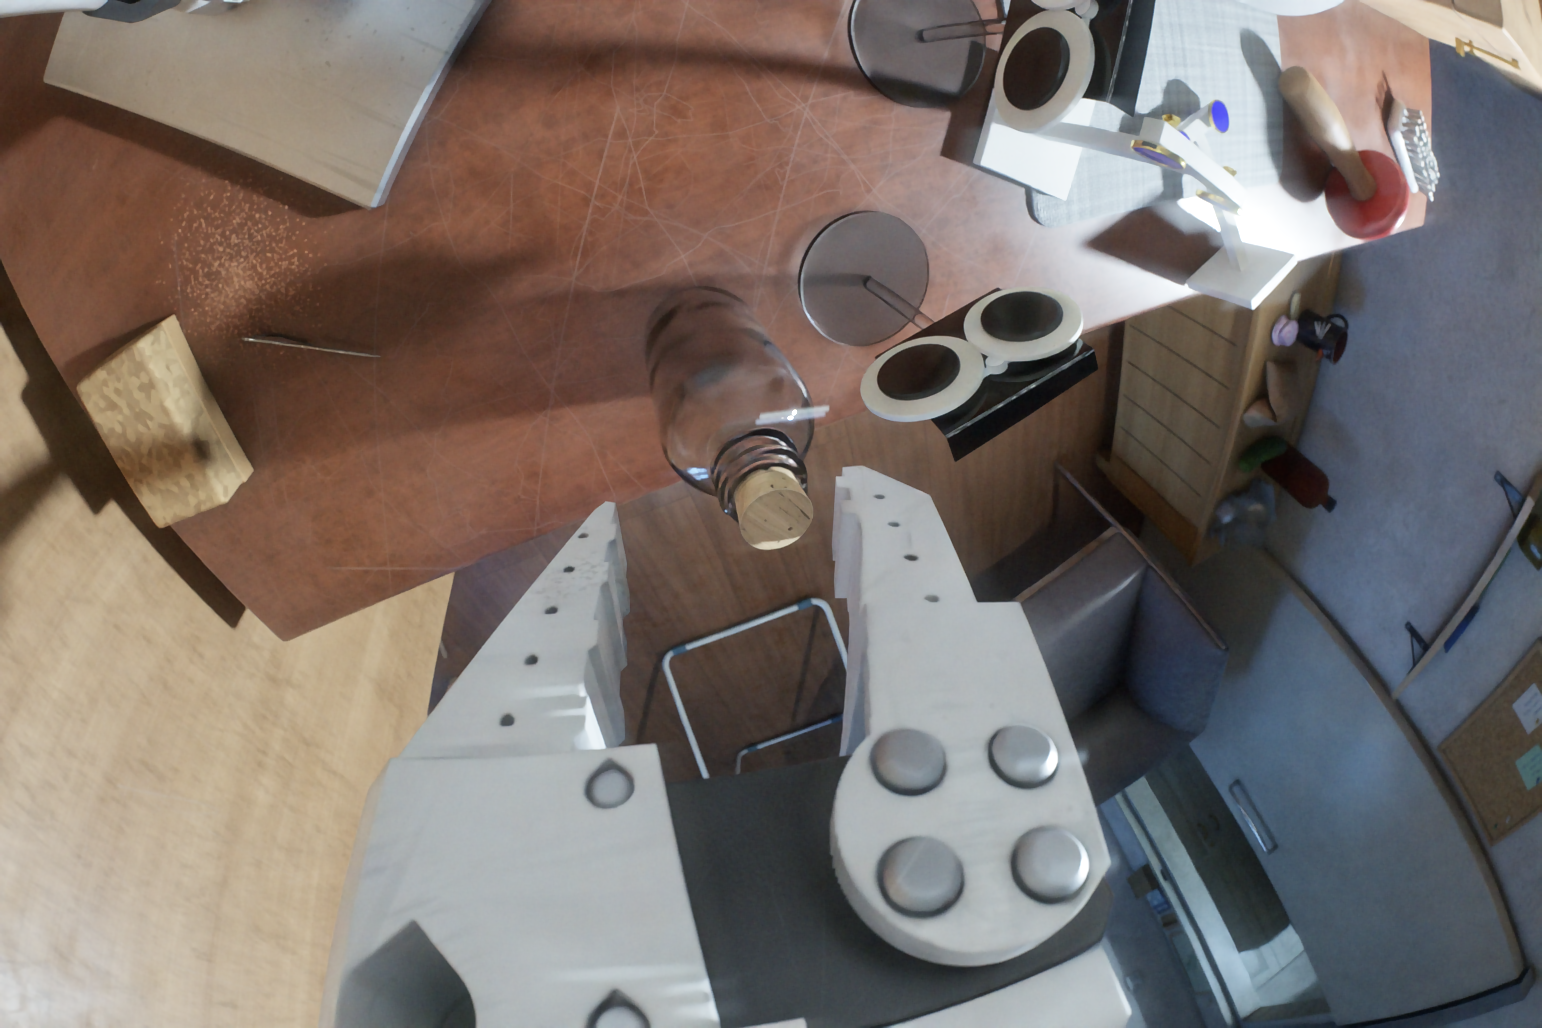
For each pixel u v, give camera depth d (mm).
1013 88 95
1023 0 90
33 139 68
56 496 144
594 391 196
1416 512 635
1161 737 1315
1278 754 1164
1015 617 54
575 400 196
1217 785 1510
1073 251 194
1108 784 1355
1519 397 305
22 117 59
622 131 146
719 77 141
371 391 176
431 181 141
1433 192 368
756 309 189
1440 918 370
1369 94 139
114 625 166
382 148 123
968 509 1504
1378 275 587
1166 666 1106
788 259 180
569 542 93
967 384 120
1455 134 254
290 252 140
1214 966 1522
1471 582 484
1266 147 166
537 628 73
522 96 133
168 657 195
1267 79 143
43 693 113
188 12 67
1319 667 976
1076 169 171
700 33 131
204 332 143
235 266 135
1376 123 151
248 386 160
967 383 120
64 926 73
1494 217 246
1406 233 474
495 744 55
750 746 2022
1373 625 802
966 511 1507
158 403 131
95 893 98
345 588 223
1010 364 122
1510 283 261
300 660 294
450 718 59
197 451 147
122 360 118
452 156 138
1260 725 1252
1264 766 1235
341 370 168
